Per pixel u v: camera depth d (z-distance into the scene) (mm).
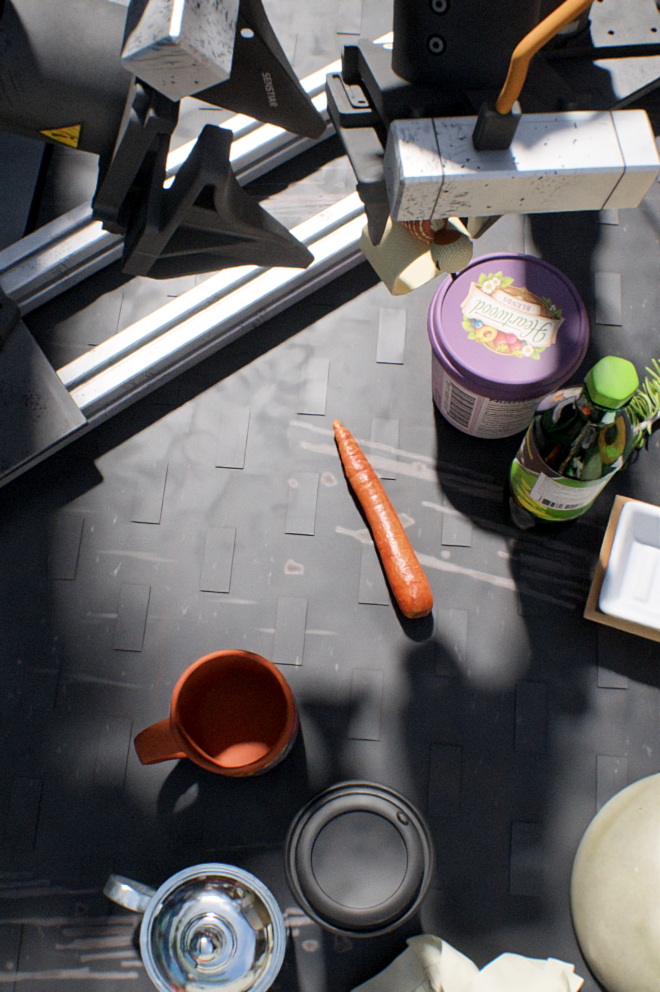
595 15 812
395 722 681
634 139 309
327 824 500
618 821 627
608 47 803
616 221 808
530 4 338
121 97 335
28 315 792
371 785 514
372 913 483
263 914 560
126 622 706
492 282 664
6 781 672
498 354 646
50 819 663
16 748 679
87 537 729
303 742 677
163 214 360
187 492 739
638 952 584
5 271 765
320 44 878
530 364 643
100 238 767
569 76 802
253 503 735
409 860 491
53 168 839
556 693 685
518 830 654
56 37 321
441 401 730
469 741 675
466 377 646
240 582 716
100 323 786
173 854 653
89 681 694
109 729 682
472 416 706
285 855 503
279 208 820
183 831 658
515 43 344
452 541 721
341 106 386
